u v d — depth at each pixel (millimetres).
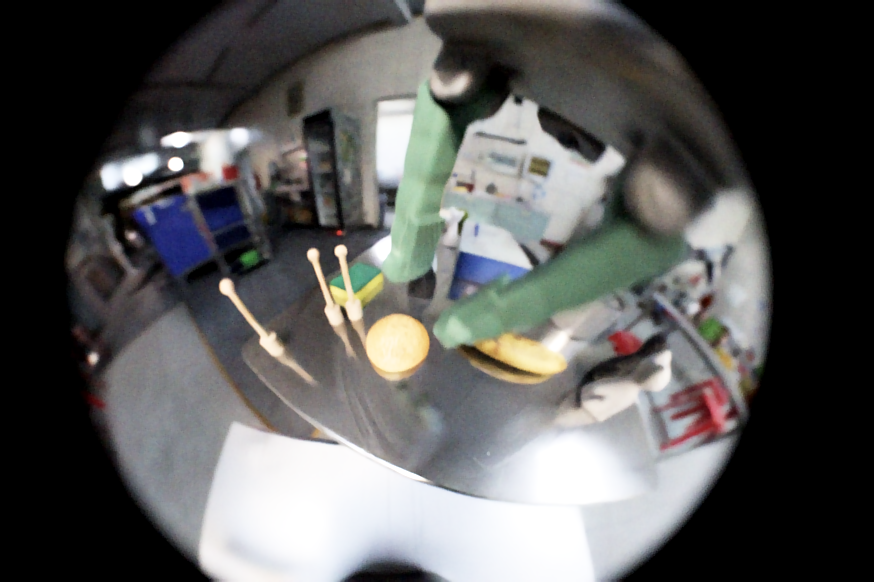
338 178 1842
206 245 1081
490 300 56
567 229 1704
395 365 150
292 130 1945
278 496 91
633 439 77
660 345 80
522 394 147
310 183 1936
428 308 247
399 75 1195
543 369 149
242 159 3106
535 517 87
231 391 563
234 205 1252
